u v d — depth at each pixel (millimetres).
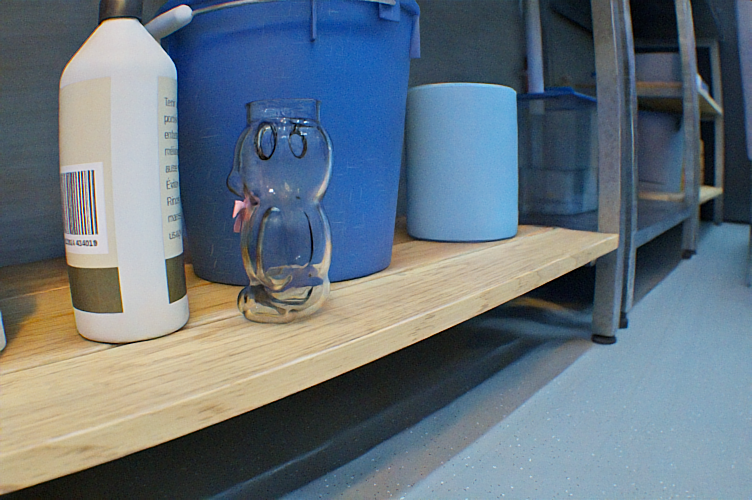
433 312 400
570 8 1810
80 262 315
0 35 575
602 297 775
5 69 593
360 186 482
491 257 593
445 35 1340
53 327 355
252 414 599
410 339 383
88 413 226
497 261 570
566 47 1948
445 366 736
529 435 532
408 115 715
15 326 352
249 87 428
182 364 295
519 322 916
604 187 749
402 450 519
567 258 591
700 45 2021
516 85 1645
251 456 506
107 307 318
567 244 665
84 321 324
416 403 625
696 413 527
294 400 638
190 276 529
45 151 663
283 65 424
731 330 783
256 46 418
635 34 2163
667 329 823
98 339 323
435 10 1299
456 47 1381
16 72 607
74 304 330
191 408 254
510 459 488
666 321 865
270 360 304
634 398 590
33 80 630
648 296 1033
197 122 453
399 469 483
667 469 430
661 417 533
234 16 412
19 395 236
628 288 827
